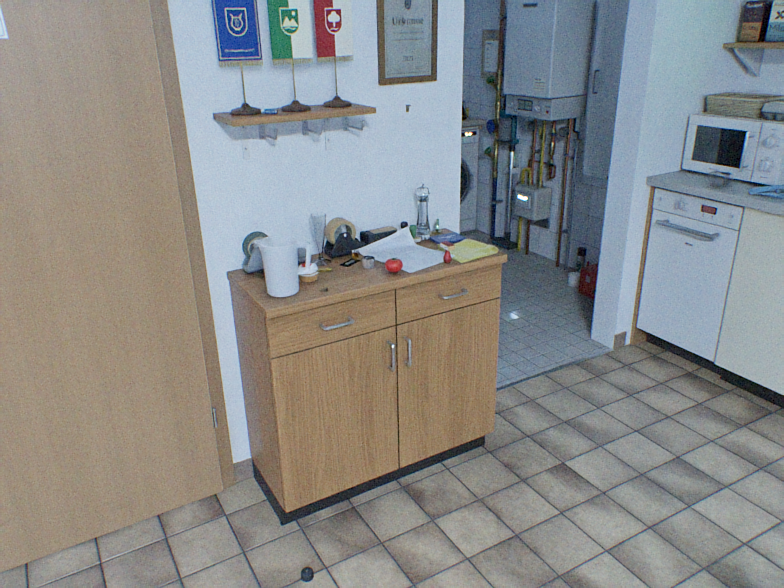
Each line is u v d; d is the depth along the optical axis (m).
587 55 4.001
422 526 2.253
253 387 2.212
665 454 2.599
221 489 2.430
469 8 4.928
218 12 1.853
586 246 4.381
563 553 2.132
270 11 1.899
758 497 2.366
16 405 1.968
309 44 1.987
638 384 3.090
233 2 1.862
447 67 2.374
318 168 2.245
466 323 2.319
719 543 2.166
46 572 2.113
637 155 3.033
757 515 2.284
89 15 1.742
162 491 2.309
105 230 1.932
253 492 2.435
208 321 2.206
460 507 2.339
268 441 2.187
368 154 2.325
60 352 1.981
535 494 2.393
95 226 1.915
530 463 2.558
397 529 2.242
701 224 2.962
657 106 2.994
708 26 2.990
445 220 2.594
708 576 2.042
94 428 2.110
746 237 2.786
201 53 1.940
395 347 2.190
